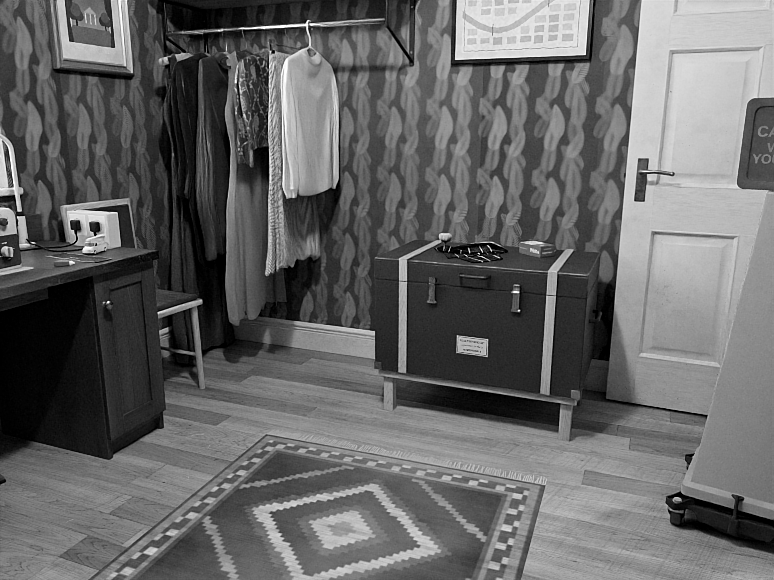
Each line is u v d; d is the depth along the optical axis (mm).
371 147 3282
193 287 3379
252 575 1813
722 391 1941
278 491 2233
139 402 2550
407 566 1853
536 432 2685
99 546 1945
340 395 3049
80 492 2232
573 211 2979
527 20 2859
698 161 2630
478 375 2652
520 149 3007
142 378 2553
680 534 2013
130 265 2398
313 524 2047
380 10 3108
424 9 3028
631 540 1982
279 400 2991
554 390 2545
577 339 2465
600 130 2858
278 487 2257
